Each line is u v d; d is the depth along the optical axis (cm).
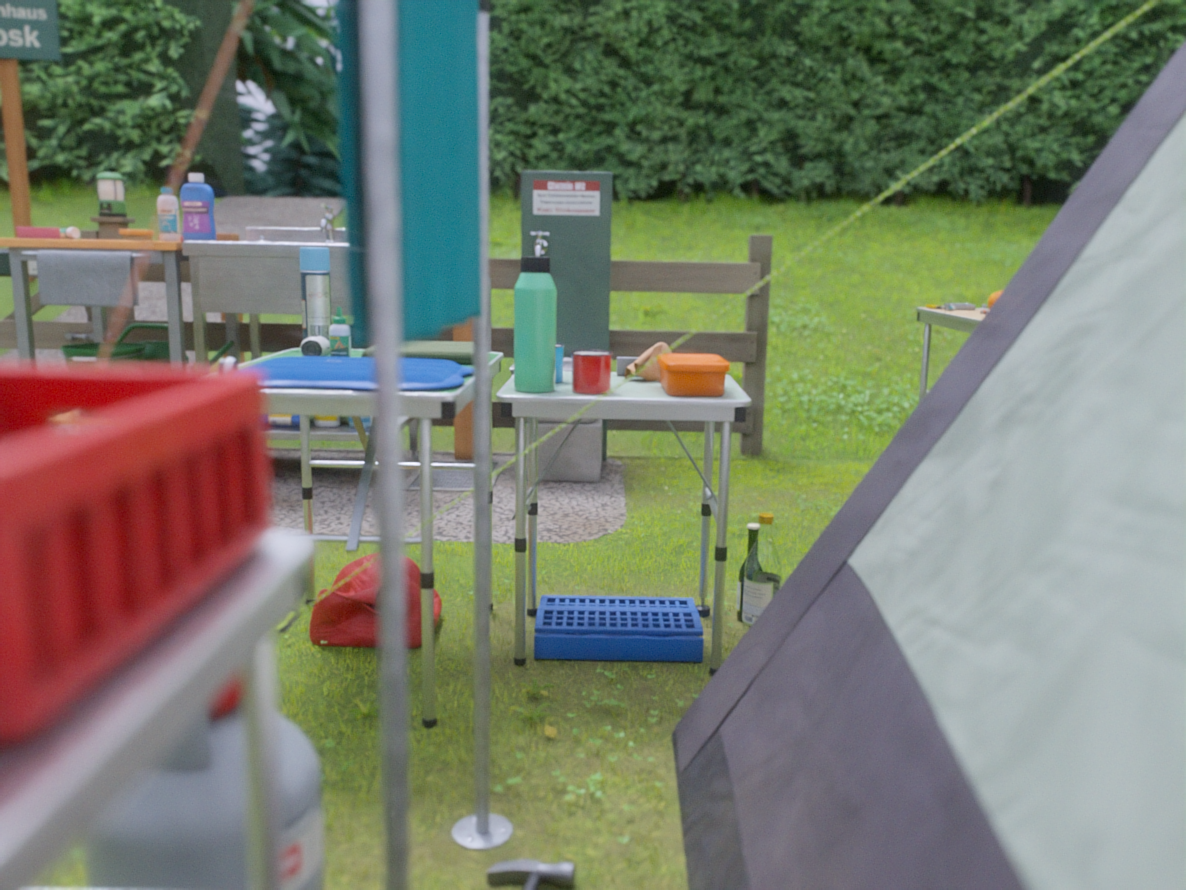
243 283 349.1
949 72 834.5
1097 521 87.5
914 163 828.1
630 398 195.0
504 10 815.1
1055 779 73.1
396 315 80.5
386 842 88.9
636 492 360.7
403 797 88.2
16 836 35.5
